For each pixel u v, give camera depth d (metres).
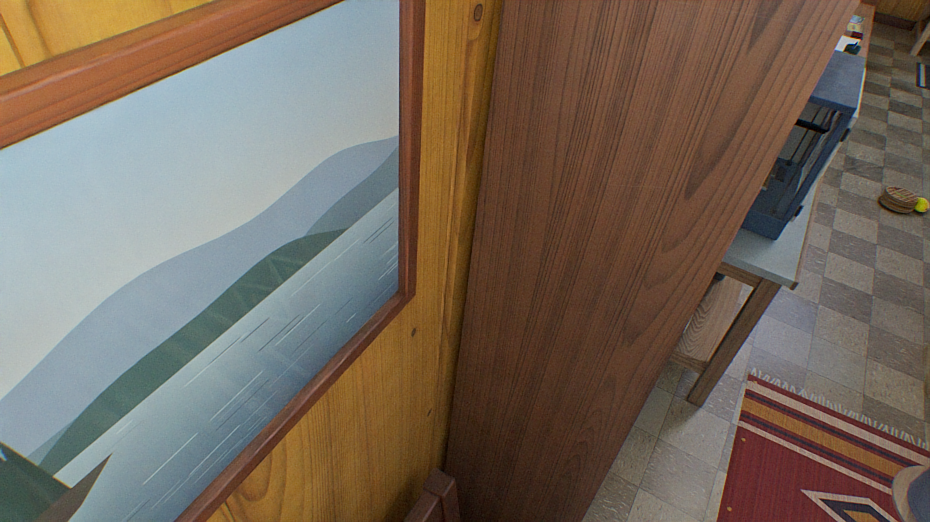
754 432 2.263
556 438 0.995
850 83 1.678
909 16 5.593
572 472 1.031
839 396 2.426
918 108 4.438
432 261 0.774
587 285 0.756
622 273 0.715
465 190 0.773
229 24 0.319
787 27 0.479
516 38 0.608
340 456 0.772
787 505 2.059
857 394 2.441
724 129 0.552
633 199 0.647
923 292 2.934
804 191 1.760
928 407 2.422
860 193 3.535
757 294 1.908
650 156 0.607
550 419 0.972
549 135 0.655
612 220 0.678
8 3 0.243
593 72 0.586
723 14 0.497
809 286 2.898
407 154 0.560
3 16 0.246
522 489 1.160
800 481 2.129
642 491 2.058
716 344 2.289
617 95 0.587
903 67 4.986
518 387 0.966
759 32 0.491
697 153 0.579
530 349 0.892
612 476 2.090
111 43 0.276
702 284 0.665
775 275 1.803
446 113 0.632
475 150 0.747
